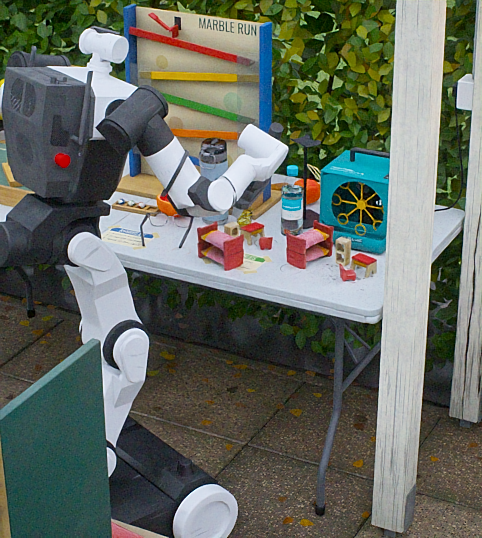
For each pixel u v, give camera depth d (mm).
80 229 3396
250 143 3436
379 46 4106
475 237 4038
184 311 5097
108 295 3535
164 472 3778
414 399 3610
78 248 3375
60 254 3380
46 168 3216
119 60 3296
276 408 4477
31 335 4939
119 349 3573
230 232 3819
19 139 3279
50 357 4791
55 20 4902
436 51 3195
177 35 4063
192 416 4434
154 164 3196
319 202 4162
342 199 4009
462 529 3866
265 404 4500
